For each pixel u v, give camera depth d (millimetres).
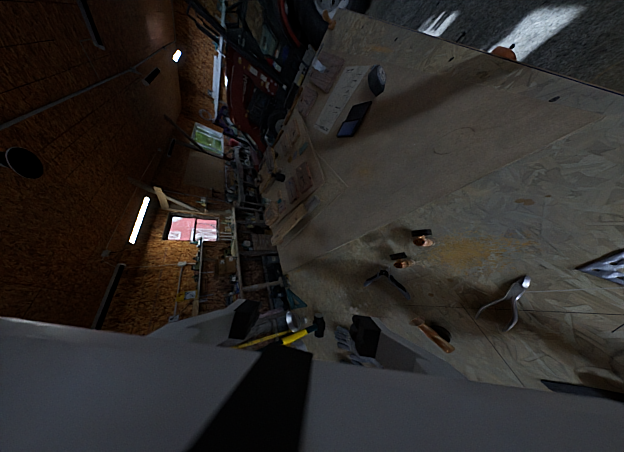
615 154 210
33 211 1074
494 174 298
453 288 339
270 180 1183
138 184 2397
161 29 3256
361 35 593
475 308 310
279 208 1051
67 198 1326
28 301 1077
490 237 298
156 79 3150
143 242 2477
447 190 347
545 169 253
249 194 4140
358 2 1617
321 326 664
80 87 1388
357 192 557
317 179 727
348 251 592
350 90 610
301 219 859
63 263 1326
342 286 609
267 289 3072
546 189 251
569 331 230
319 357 703
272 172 999
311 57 2631
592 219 220
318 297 732
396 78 458
